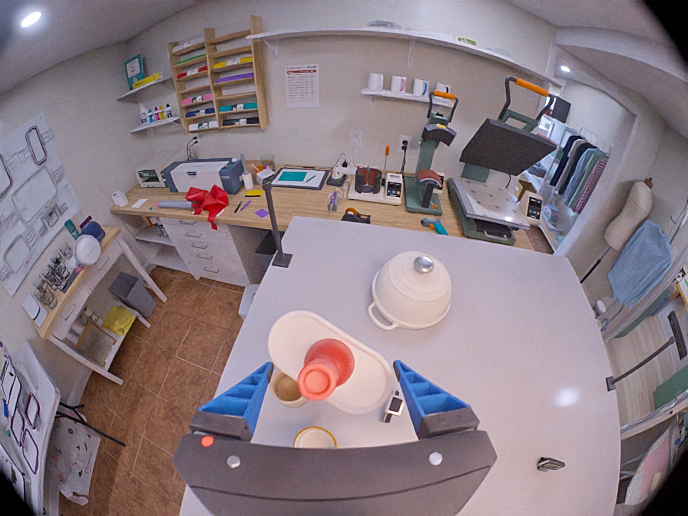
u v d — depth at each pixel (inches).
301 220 39.09
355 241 35.69
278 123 55.79
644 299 31.86
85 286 35.84
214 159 52.64
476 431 3.20
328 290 29.41
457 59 36.21
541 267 32.29
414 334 25.20
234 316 64.81
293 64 43.84
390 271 25.05
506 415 17.53
